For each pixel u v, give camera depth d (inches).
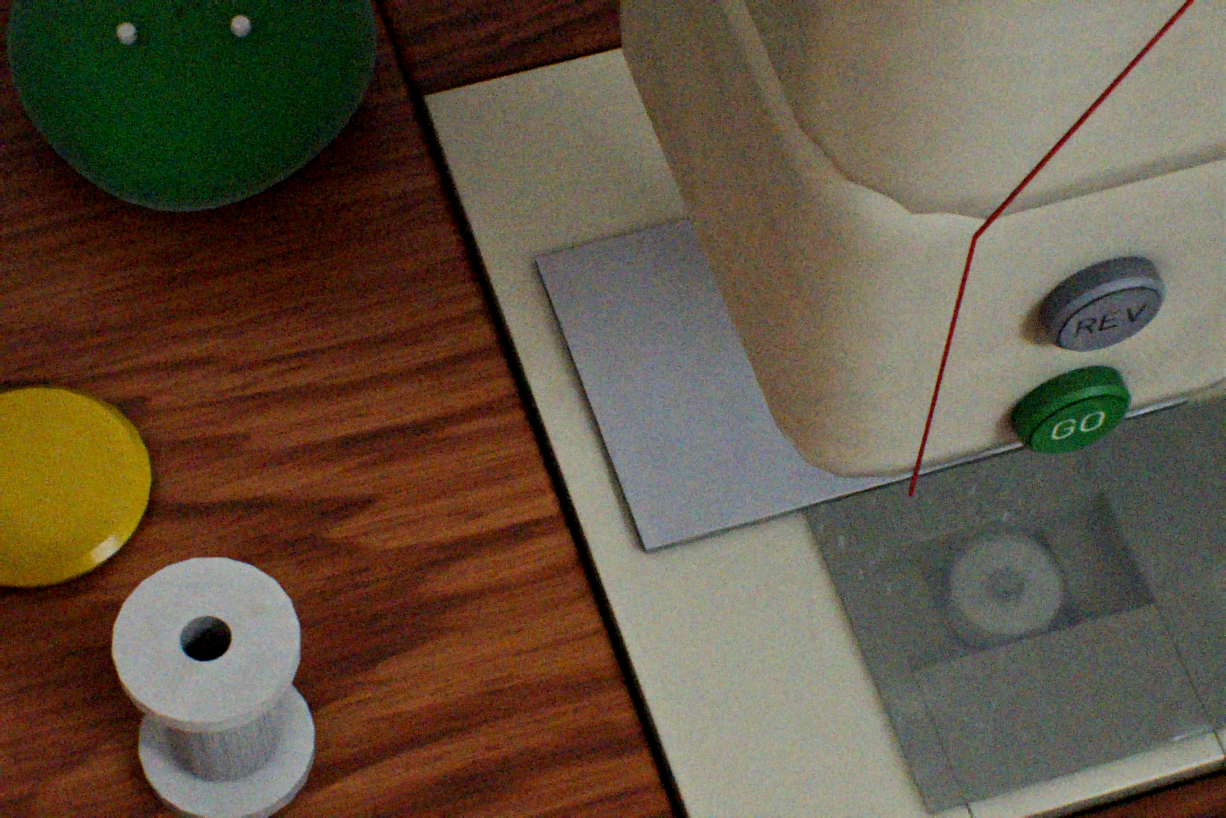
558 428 22.52
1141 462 22.48
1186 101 16.02
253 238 23.39
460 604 21.86
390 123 23.95
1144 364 18.61
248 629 19.84
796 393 18.38
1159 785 21.38
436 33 24.40
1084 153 16.14
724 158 18.28
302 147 22.72
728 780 21.14
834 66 15.80
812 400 18.28
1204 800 21.23
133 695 19.58
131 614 19.87
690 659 21.60
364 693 21.50
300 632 21.72
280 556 22.02
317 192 23.61
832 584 21.92
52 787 21.09
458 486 22.35
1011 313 17.54
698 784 21.12
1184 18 15.34
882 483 22.26
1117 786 21.19
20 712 21.37
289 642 19.80
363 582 21.94
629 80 24.12
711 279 23.11
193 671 19.68
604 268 23.13
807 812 21.04
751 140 17.54
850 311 17.32
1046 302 17.51
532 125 23.88
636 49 19.79
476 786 21.16
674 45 18.75
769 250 17.82
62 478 22.07
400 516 22.21
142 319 23.00
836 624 21.76
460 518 22.21
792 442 19.00
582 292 23.02
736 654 21.63
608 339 22.82
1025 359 18.07
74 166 22.70
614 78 24.12
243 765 20.70
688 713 21.39
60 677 21.51
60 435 22.25
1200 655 21.71
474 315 23.08
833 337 17.62
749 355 19.00
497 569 22.01
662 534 22.01
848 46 15.54
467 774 21.21
